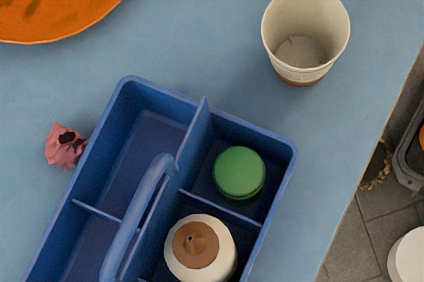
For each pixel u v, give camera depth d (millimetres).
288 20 746
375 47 776
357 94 766
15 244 753
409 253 1357
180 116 744
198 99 776
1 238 756
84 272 739
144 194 557
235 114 769
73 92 786
